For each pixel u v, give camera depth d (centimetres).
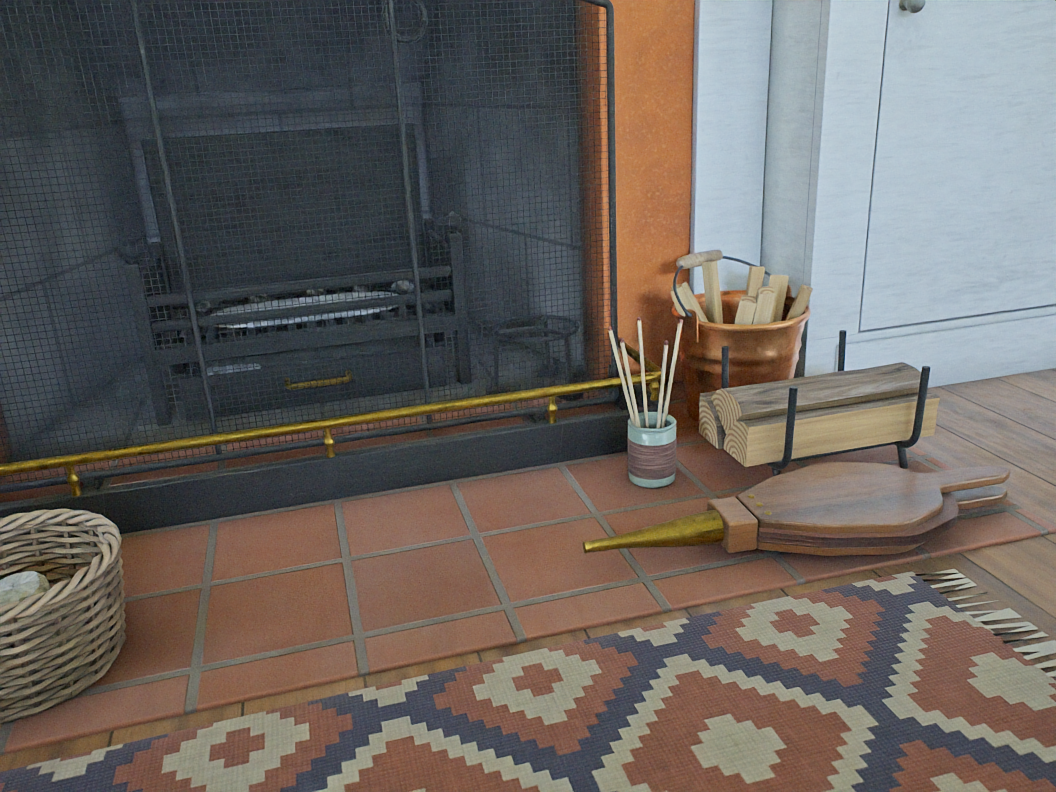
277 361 169.7
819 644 82.4
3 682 75.7
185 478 109.3
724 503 98.4
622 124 133.1
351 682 81.2
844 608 87.5
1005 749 69.4
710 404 115.5
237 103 180.2
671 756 70.2
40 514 89.7
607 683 78.6
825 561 95.5
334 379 143.7
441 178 189.7
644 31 129.5
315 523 109.2
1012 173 135.3
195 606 93.3
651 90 132.6
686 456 122.1
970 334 142.3
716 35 131.1
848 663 79.7
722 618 86.9
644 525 104.6
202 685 81.2
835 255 131.7
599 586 93.0
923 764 68.3
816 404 111.5
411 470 116.5
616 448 123.7
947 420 130.7
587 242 145.5
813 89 125.1
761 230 143.9
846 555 96.4
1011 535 98.8
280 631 88.3
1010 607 87.2
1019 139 133.7
